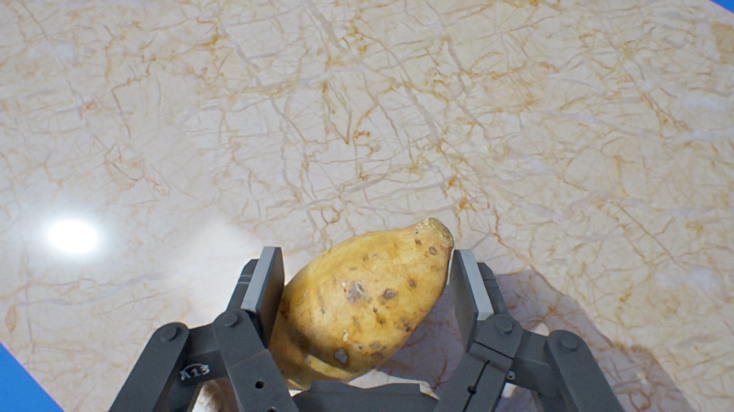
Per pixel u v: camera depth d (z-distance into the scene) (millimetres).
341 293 150
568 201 270
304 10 315
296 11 315
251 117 295
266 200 279
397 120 289
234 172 285
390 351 156
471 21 307
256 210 278
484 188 275
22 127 301
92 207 283
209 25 316
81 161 292
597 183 272
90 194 286
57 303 268
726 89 285
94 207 283
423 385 247
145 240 276
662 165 273
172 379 112
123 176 288
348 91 297
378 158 283
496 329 124
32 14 327
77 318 265
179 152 291
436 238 158
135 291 268
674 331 248
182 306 264
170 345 119
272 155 287
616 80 290
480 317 133
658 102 285
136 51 313
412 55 302
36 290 271
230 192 282
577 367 111
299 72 302
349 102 294
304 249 270
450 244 160
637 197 269
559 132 282
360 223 273
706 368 242
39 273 274
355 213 274
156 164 289
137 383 108
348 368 152
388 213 274
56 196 287
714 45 294
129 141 295
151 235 277
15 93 309
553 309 254
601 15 304
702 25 298
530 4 308
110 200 284
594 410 100
